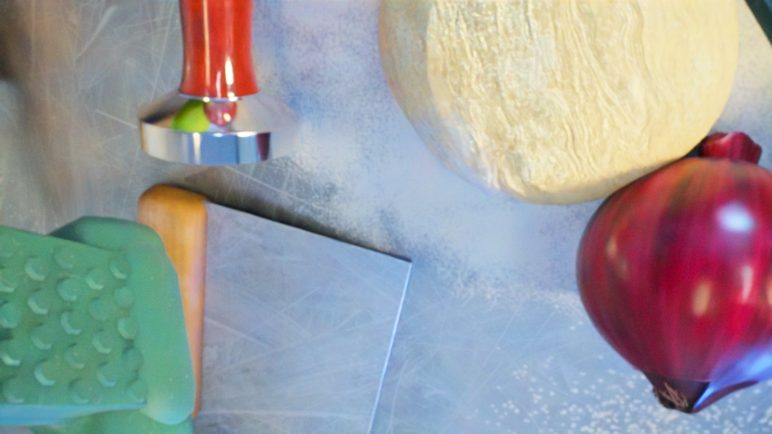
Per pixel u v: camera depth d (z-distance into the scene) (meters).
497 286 0.281
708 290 0.171
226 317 0.335
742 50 0.206
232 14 0.228
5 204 0.371
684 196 0.182
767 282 0.168
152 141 0.233
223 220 0.304
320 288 0.309
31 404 0.068
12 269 0.072
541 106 0.188
